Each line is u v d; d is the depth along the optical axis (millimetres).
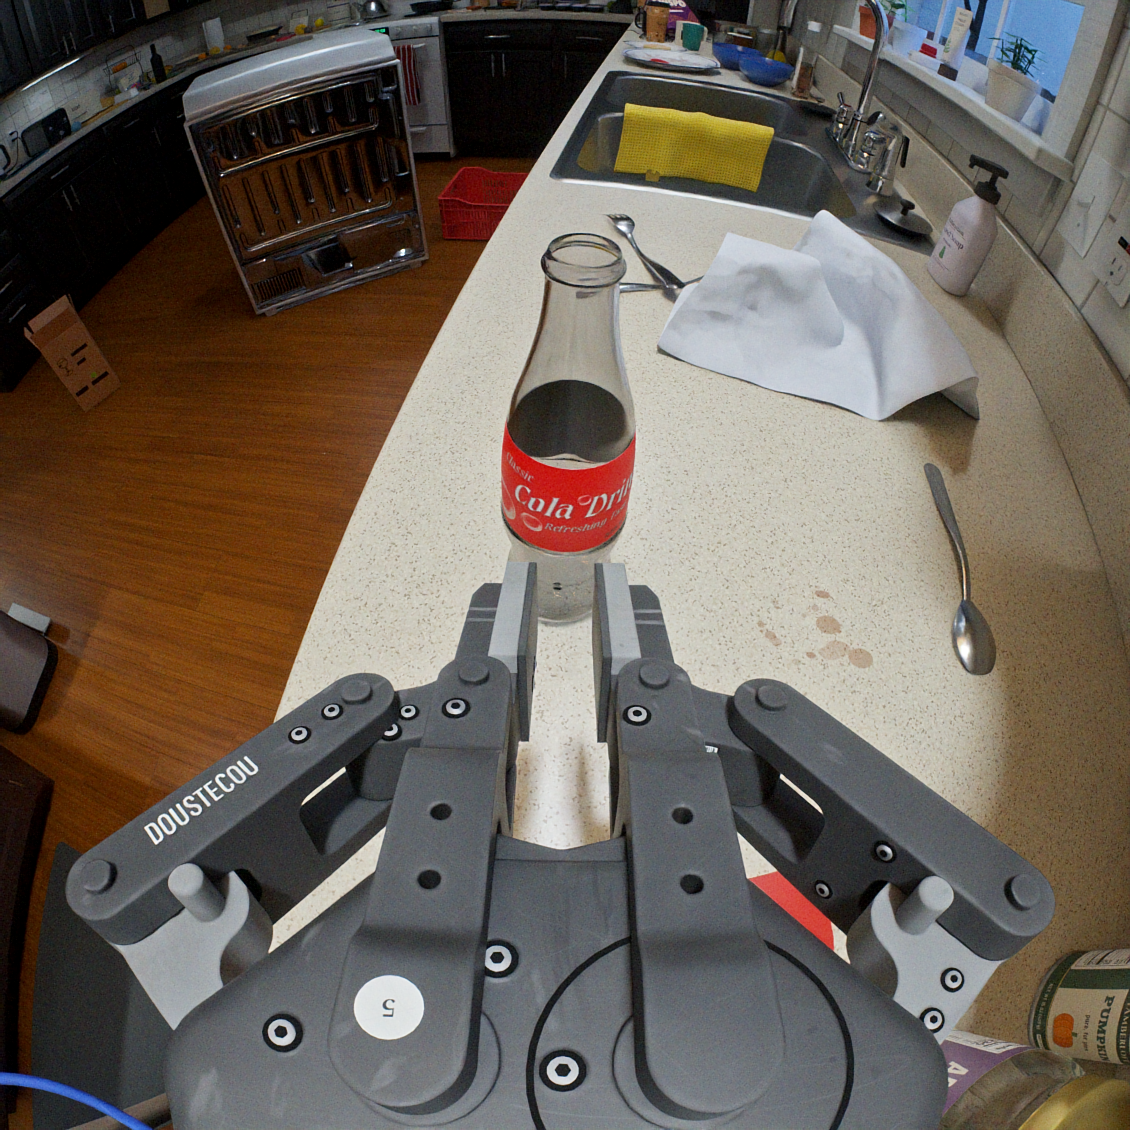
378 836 252
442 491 361
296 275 1866
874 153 689
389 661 301
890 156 616
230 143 1328
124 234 2208
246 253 1682
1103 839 226
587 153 724
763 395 412
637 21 1626
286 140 1413
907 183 704
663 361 429
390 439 385
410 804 59
